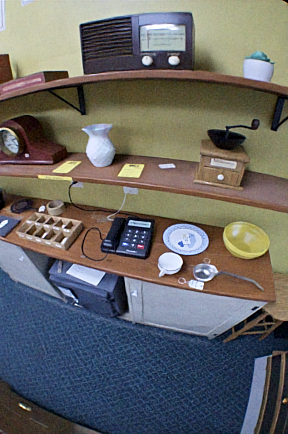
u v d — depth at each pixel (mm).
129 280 794
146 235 826
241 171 513
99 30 315
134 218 892
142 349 1204
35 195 1188
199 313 889
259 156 628
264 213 797
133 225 865
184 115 613
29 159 751
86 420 771
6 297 1508
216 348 1164
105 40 332
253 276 688
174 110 609
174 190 570
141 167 677
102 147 630
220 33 356
